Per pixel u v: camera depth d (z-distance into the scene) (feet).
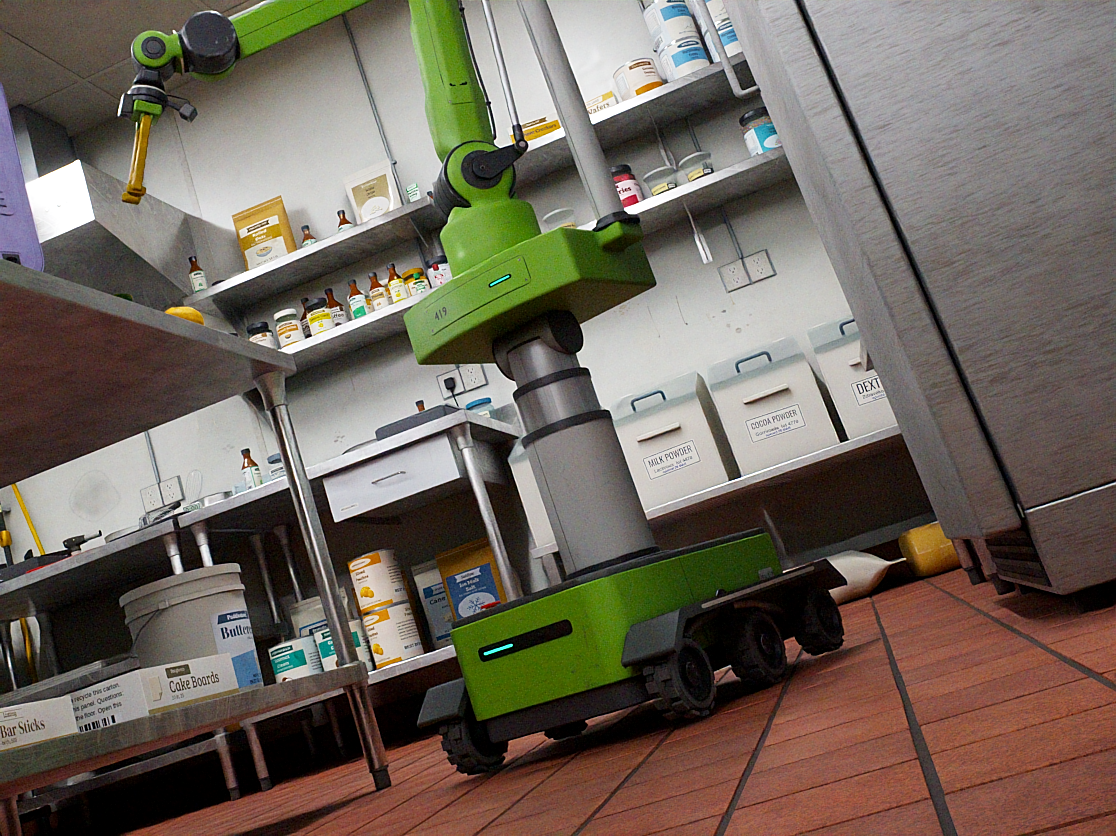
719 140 14.659
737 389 12.334
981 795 2.545
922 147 5.429
